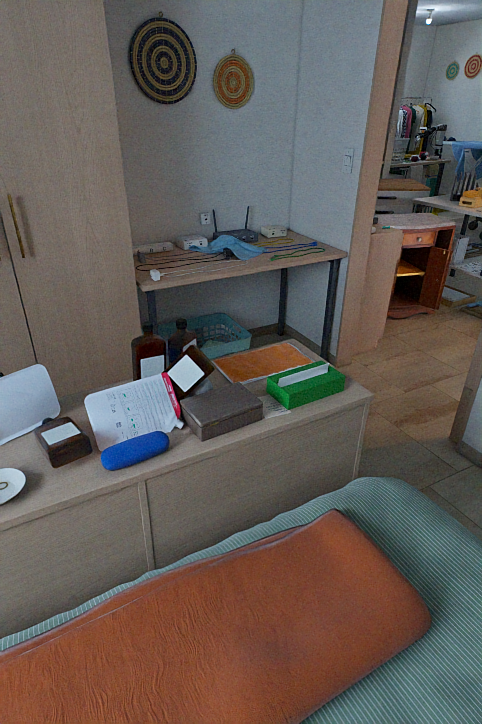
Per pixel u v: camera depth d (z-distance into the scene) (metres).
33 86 1.635
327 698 0.794
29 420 1.150
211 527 1.246
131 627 0.878
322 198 2.718
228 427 1.158
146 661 0.838
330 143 2.559
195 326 2.980
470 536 1.124
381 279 2.929
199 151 2.580
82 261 1.966
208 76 2.437
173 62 2.321
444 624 0.942
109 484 1.007
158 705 0.782
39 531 0.979
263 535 1.113
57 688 0.797
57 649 0.834
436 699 0.826
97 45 1.672
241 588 0.958
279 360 1.486
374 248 2.783
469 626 0.939
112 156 1.847
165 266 2.378
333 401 1.291
